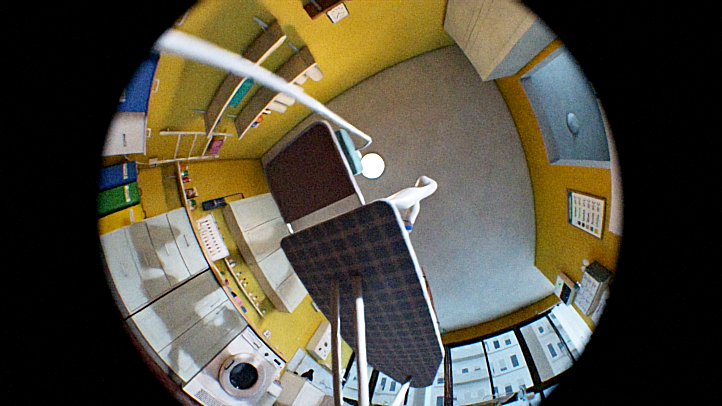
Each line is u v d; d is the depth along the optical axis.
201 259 0.832
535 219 1.304
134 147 0.294
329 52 0.962
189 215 0.820
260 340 0.963
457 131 1.435
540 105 0.708
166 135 0.664
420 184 0.840
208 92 0.685
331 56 1.020
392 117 1.620
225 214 1.542
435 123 1.491
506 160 1.311
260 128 1.616
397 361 0.445
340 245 0.358
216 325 0.711
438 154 1.579
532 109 0.771
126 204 0.380
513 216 1.426
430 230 1.838
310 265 0.410
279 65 0.878
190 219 0.822
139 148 0.335
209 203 1.415
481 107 1.249
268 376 0.797
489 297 1.769
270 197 2.047
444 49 1.140
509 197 1.399
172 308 0.471
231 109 1.033
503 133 1.239
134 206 0.453
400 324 0.376
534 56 0.381
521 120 1.007
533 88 0.679
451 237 1.771
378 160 1.758
